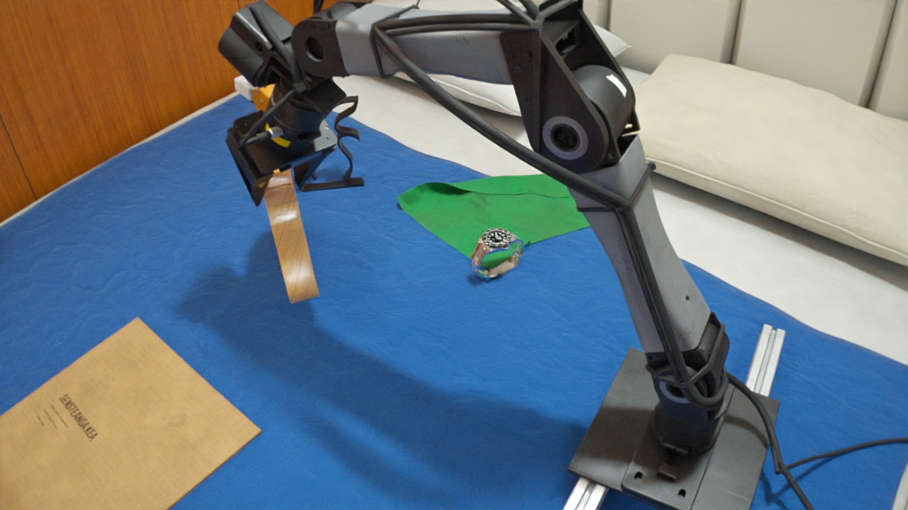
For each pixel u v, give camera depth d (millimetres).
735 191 1004
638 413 720
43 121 1182
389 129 1285
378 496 698
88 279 983
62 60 1162
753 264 956
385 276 961
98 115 1278
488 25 464
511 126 1276
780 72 1256
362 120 1317
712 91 1082
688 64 1200
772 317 865
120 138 1342
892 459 681
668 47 1398
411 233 1032
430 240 1018
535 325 878
